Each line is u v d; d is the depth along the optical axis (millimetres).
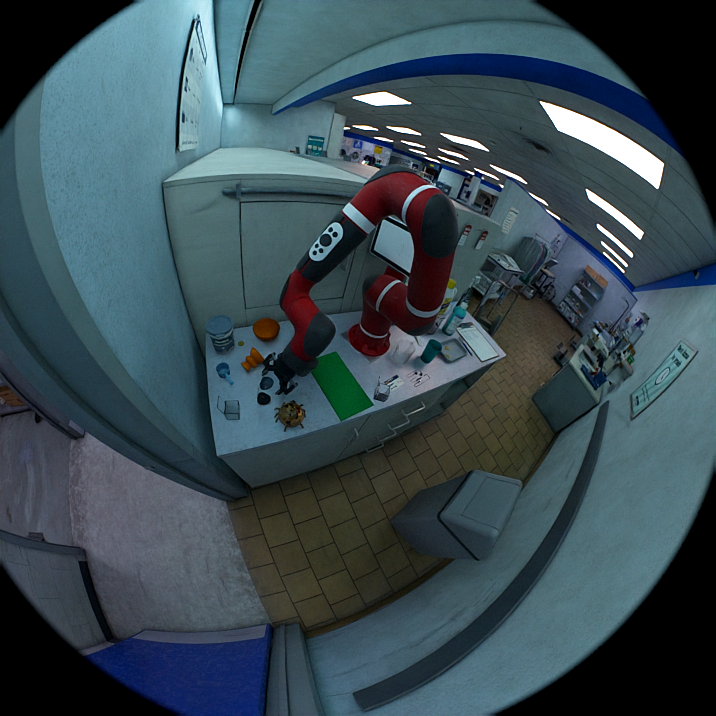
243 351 919
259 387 825
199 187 518
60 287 122
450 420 1925
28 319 99
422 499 1211
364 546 1143
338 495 1364
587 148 735
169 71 214
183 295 764
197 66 375
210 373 816
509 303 4145
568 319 4651
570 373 1792
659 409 388
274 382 853
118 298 273
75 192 118
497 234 1185
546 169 2138
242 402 769
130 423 299
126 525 824
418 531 1011
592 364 1870
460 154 5276
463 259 1257
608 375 1762
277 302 993
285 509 1238
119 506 887
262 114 3057
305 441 815
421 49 451
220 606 688
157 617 456
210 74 740
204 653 293
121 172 219
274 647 456
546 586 298
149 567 700
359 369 975
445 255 409
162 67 169
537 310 4485
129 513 890
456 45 313
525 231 3331
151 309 430
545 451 1766
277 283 918
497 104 1142
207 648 342
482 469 1618
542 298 5288
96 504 805
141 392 311
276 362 692
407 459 1618
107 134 133
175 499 1083
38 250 79
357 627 646
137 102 166
